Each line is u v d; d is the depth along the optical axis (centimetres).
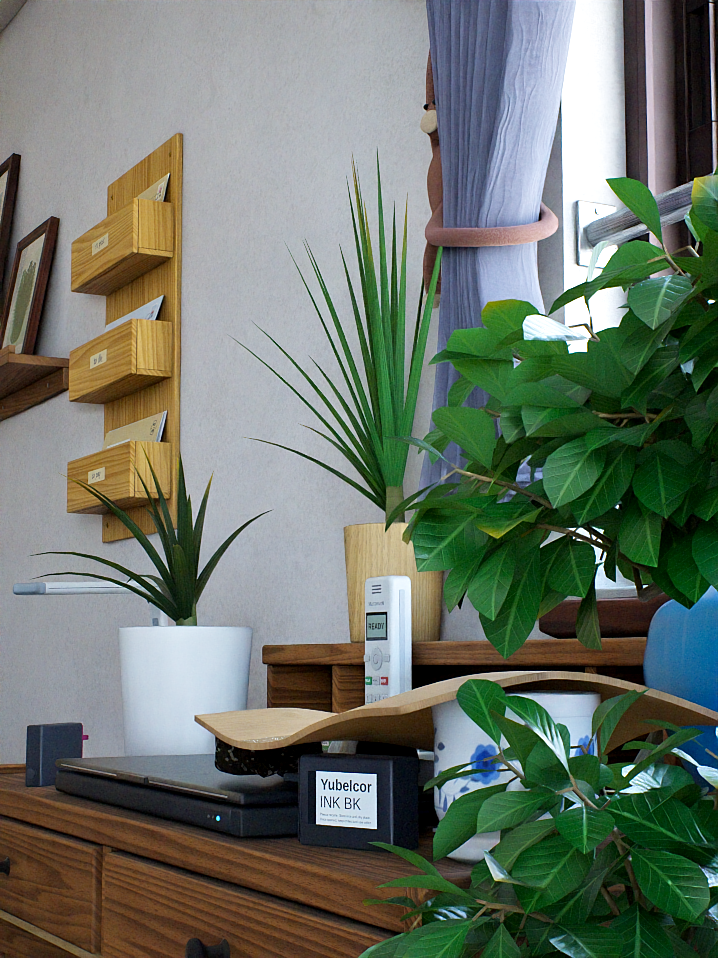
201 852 95.7
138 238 219.5
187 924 95.9
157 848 101.9
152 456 217.2
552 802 68.7
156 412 224.2
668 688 94.2
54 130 277.6
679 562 65.7
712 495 63.9
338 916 81.6
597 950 56.7
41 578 270.7
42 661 267.7
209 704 141.8
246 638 145.4
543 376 71.8
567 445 66.0
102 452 225.5
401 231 166.8
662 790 65.6
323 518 179.2
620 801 62.8
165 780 105.1
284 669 163.5
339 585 174.9
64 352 266.1
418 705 77.9
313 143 186.5
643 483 64.0
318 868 82.4
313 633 179.8
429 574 147.7
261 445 194.9
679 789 62.5
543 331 67.5
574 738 83.1
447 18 132.3
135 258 222.2
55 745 137.0
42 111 284.5
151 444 217.3
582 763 68.6
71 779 123.3
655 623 97.1
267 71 199.2
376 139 172.8
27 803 126.7
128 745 143.7
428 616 147.5
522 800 59.6
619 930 59.5
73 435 259.6
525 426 68.5
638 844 60.9
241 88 206.1
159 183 226.9
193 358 215.8
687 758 68.0
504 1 125.1
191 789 100.5
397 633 135.7
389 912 75.6
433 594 148.1
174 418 218.3
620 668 116.2
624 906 71.5
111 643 238.4
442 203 138.9
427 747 99.9
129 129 243.4
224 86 211.2
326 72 184.5
